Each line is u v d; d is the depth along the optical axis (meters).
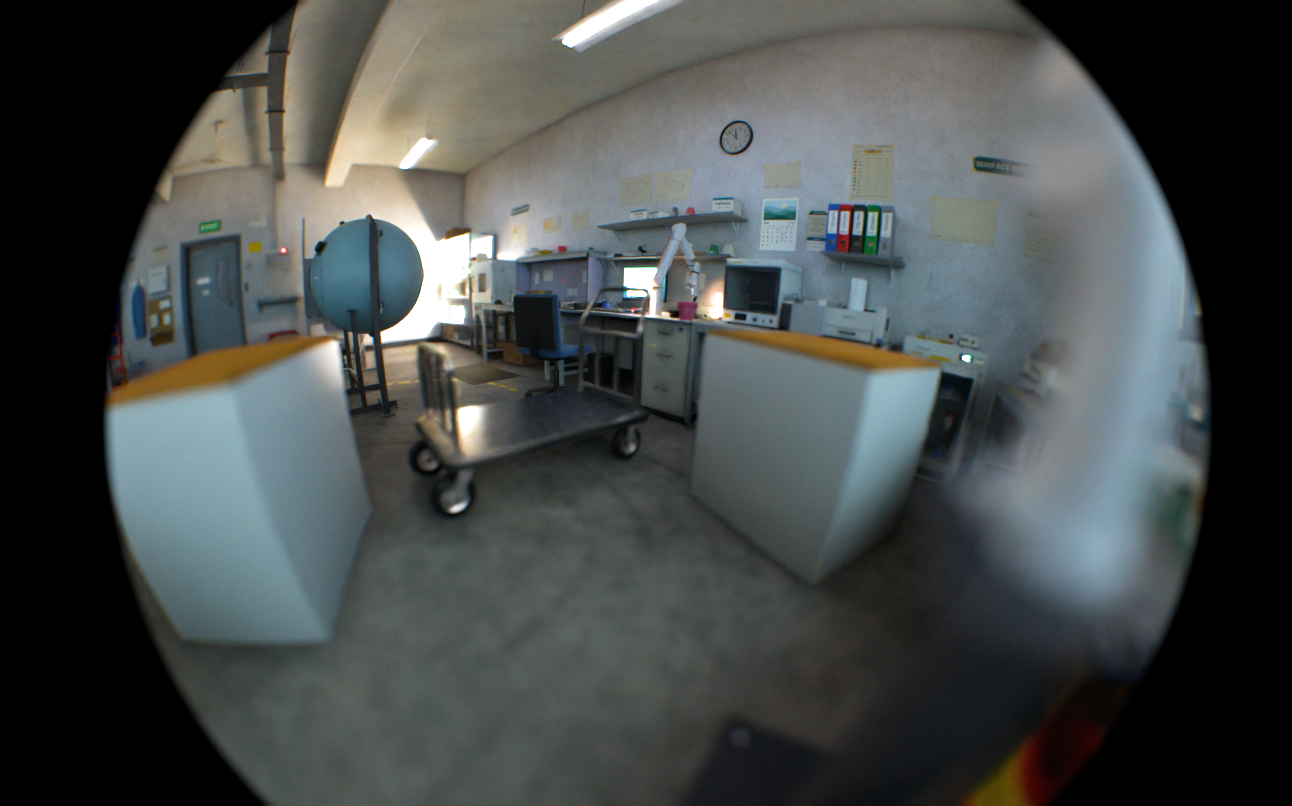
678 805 0.532
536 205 4.423
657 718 0.734
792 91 2.192
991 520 0.211
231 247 3.197
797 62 2.078
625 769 0.606
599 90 3.136
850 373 0.994
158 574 0.431
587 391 2.350
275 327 4.025
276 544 0.629
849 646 0.928
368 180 4.456
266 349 0.842
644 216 3.143
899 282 2.154
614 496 1.722
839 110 2.038
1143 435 0.113
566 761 0.610
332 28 1.273
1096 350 0.135
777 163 2.457
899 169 1.932
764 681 0.836
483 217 5.397
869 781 0.262
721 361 1.479
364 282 2.224
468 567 1.171
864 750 0.293
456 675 0.772
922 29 1.420
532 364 4.520
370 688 0.664
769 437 1.305
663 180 3.139
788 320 2.331
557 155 3.976
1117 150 0.081
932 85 1.572
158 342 2.464
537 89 3.036
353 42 1.557
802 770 0.584
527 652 0.883
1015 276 1.648
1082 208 0.134
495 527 1.411
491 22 1.837
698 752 0.651
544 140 4.075
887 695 0.314
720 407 1.521
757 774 0.586
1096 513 0.138
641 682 0.831
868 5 1.403
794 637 0.977
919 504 1.721
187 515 0.485
